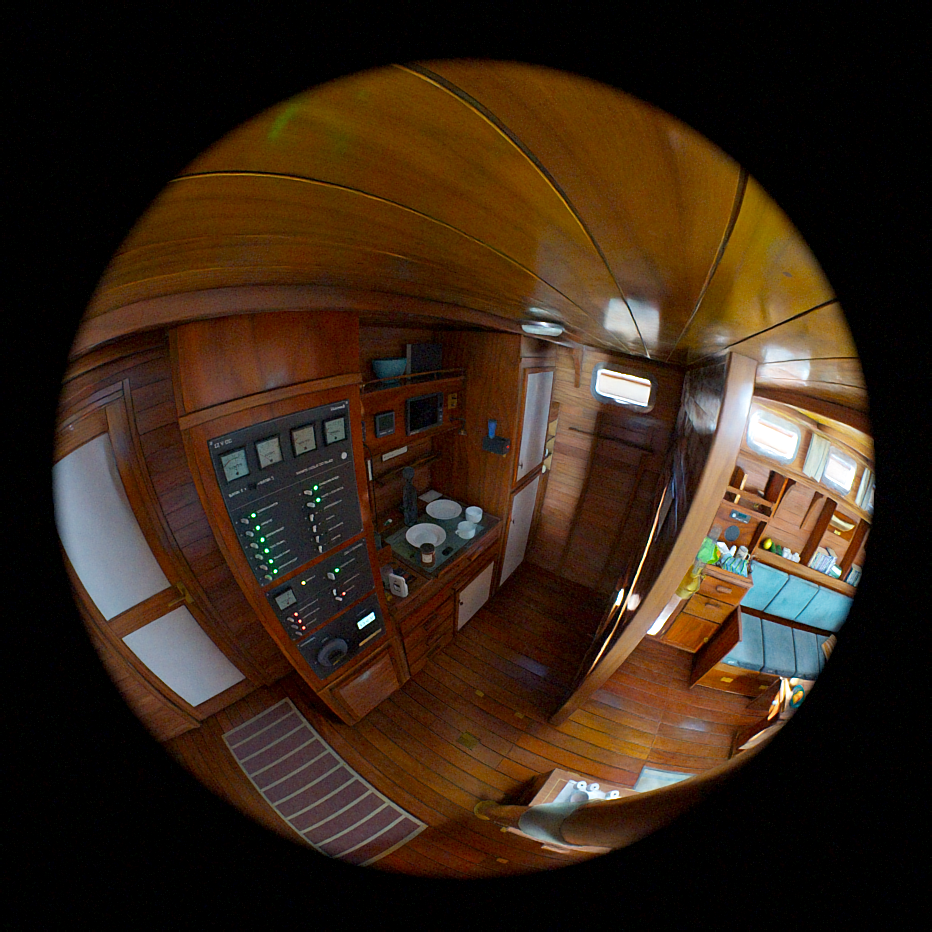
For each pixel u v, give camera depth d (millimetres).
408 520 1784
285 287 374
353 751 1062
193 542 894
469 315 790
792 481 1108
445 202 157
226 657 1075
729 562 1329
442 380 1599
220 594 1032
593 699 1430
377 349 1490
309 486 747
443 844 527
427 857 419
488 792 887
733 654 1090
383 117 55
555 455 2414
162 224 62
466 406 1820
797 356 211
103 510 488
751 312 187
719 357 554
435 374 1549
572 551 2518
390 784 897
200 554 928
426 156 95
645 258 191
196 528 902
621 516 2195
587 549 2431
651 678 1478
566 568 2560
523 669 1719
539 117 53
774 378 468
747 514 1319
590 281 324
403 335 1598
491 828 643
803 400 440
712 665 1166
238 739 843
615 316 533
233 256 188
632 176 80
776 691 558
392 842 500
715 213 74
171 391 694
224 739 784
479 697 1520
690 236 116
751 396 436
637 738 1065
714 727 881
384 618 1196
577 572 2499
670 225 116
